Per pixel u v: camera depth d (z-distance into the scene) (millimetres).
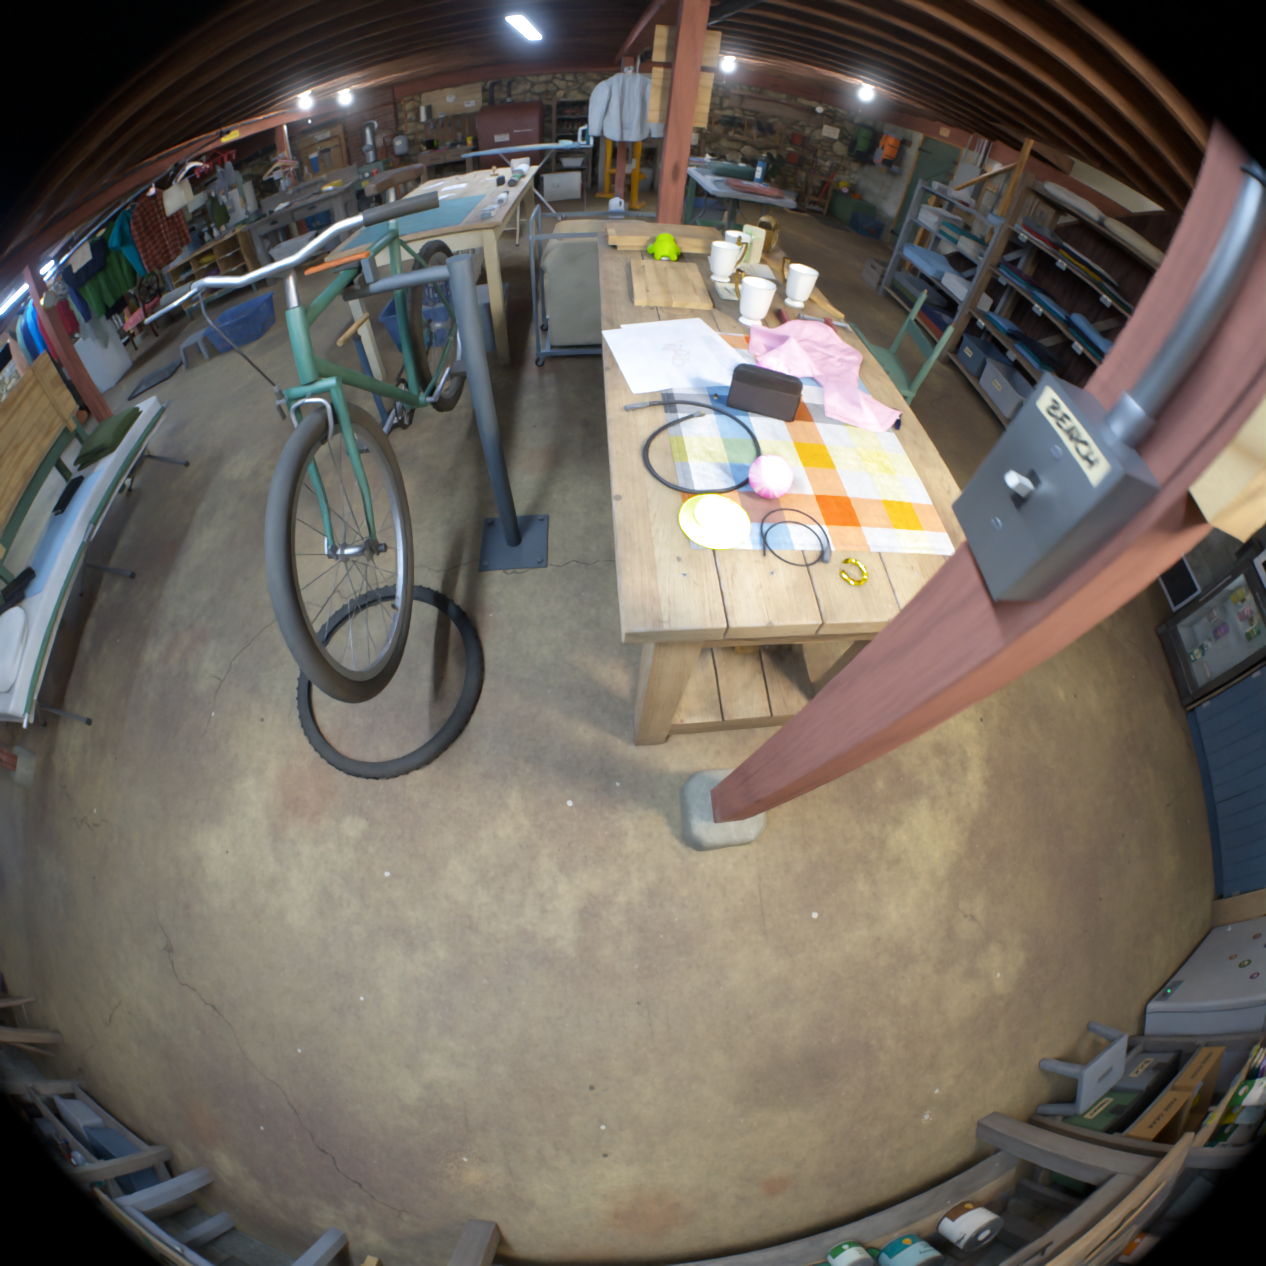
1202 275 57
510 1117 889
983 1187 583
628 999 1087
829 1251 535
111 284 1240
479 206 1583
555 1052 1000
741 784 945
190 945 928
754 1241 678
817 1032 1054
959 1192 595
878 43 758
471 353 959
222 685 1343
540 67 2621
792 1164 841
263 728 1301
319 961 1020
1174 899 1161
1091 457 148
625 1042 1030
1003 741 1480
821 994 1108
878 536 739
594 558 1668
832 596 678
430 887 1170
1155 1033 776
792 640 855
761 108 3312
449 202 1658
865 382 961
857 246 3985
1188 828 1319
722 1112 937
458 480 1795
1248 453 76
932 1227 527
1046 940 1150
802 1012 1083
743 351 958
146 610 1433
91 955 734
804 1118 922
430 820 1252
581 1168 824
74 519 1068
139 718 1231
